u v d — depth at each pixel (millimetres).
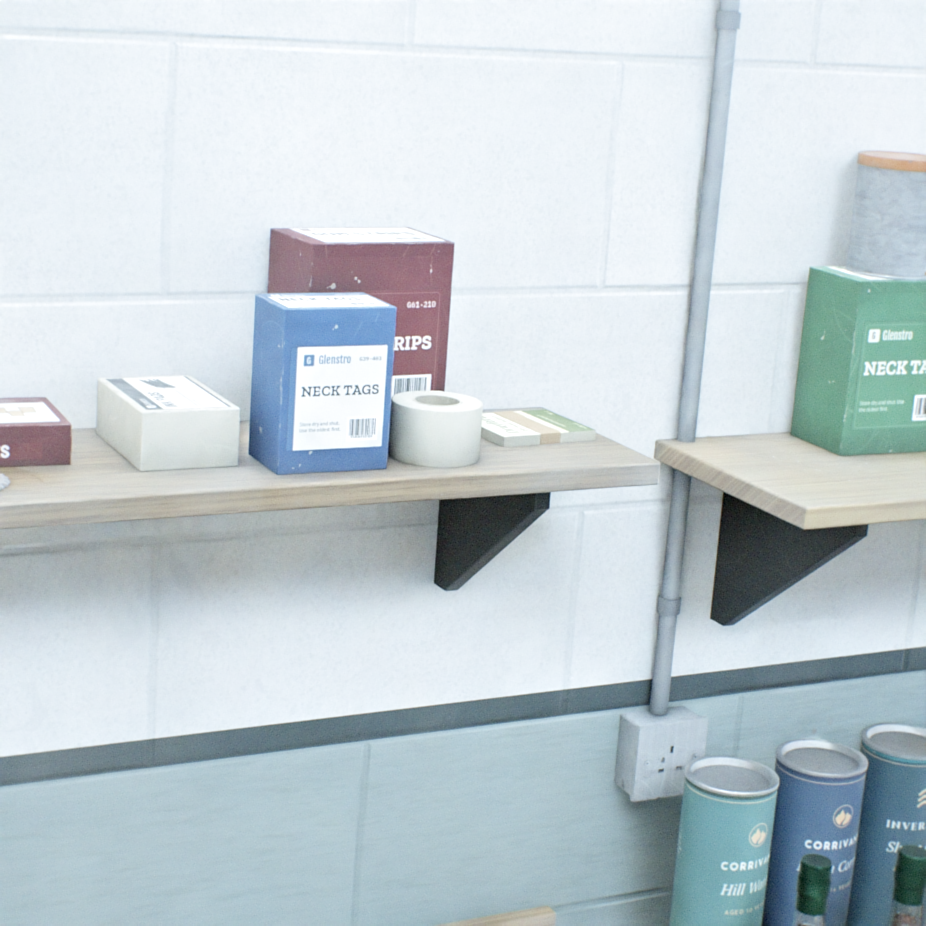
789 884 2093
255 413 1701
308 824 1990
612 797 2154
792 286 2086
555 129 1912
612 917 2197
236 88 1759
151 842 1916
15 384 1739
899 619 2274
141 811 1902
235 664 1907
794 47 2010
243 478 1646
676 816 2201
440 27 1831
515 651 2048
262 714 1934
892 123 2089
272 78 1772
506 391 1963
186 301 1790
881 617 2261
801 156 2048
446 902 2091
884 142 2091
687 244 2014
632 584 2092
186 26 1725
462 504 1915
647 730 2094
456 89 1855
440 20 1830
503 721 2064
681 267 2017
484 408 1957
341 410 1673
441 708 2025
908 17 2063
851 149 2074
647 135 1960
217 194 1777
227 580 1880
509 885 2122
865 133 2077
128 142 1728
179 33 1724
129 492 1583
